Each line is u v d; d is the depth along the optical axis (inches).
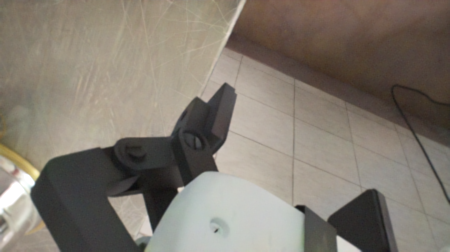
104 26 9.50
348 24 43.29
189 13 9.03
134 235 13.58
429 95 46.47
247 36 45.63
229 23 9.03
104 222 4.16
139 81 10.20
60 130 11.47
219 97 6.51
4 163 11.97
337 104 42.27
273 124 34.54
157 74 10.01
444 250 27.88
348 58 45.38
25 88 10.83
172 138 5.45
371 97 46.84
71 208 4.04
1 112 11.41
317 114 38.93
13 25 9.83
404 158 39.07
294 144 33.48
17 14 9.65
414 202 33.93
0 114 11.46
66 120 11.24
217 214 3.99
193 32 9.27
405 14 41.89
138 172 4.86
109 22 9.43
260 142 31.82
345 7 42.35
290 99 39.09
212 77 36.48
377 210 7.18
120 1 9.11
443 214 34.27
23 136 11.80
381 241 6.63
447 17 41.47
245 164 29.08
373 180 34.03
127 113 10.81
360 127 40.38
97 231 4.05
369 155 36.90
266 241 4.11
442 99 46.51
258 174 28.80
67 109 11.02
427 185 36.89
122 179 4.74
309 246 4.32
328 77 46.36
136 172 4.84
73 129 11.38
